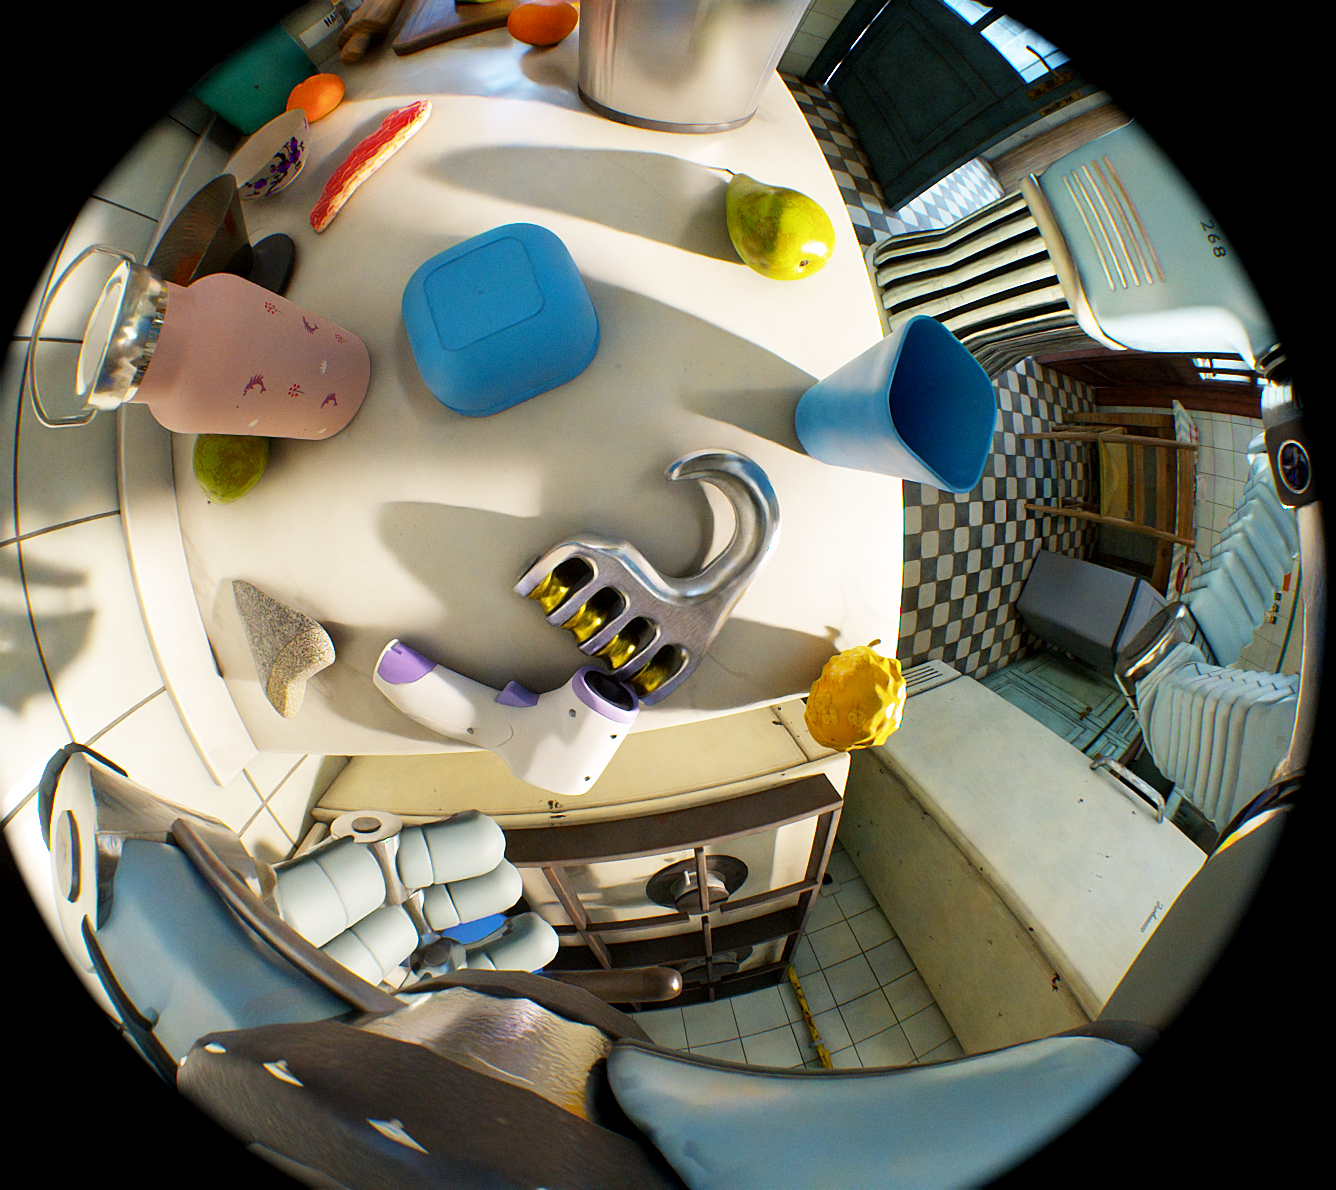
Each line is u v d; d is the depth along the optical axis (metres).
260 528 0.182
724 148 0.141
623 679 0.210
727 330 0.185
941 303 0.340
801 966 0.781
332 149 0.091
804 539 0.223
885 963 0.686
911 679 1.215
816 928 0.903
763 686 0.248
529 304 0.135
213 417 0.078
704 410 0.197
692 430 0.200
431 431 0.185
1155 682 0.090
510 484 0.198
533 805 0.314
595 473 0.202
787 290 0.179
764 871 0.350
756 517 0.186
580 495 0.204
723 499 0.212
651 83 0.089
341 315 0.153
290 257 0.119
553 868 0.268
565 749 0.196
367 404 0.174
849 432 0.143
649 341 0.184
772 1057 0.499
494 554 0.208
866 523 0.224
